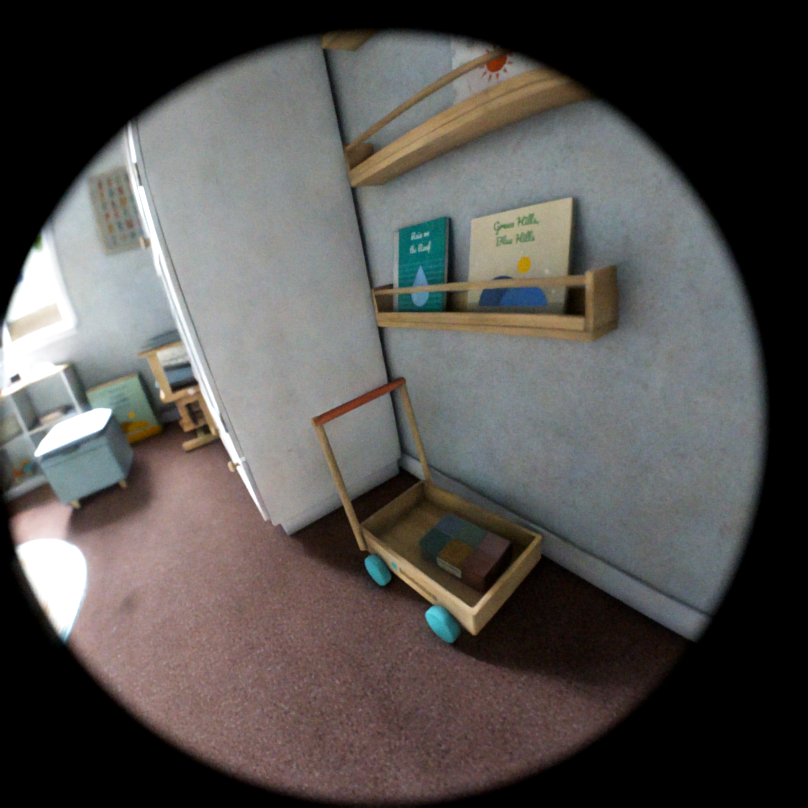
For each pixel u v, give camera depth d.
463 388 0.905
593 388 0.605
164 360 1.887
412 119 0.687
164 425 2.508
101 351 2.207
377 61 0.679
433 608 0.715
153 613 0.906
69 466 1.468
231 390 0.907
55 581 1.059
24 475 1.895
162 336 2.197
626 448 0.590
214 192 0.758
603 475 0.650
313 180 0.878
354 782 0.488
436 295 0.782
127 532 1.304
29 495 1.816
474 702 0.588
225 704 0.650
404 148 0.627
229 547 1.129
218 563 1.065
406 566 0.777
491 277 0.653
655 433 0.535
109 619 0.895
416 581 0.769
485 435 0.903
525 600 0.762
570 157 0.475
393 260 0.894
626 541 0.652
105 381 2.267
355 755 0.535
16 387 1.703
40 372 1.802
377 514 0.960
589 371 0.599
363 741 0.557
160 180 0.687
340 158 0.899
